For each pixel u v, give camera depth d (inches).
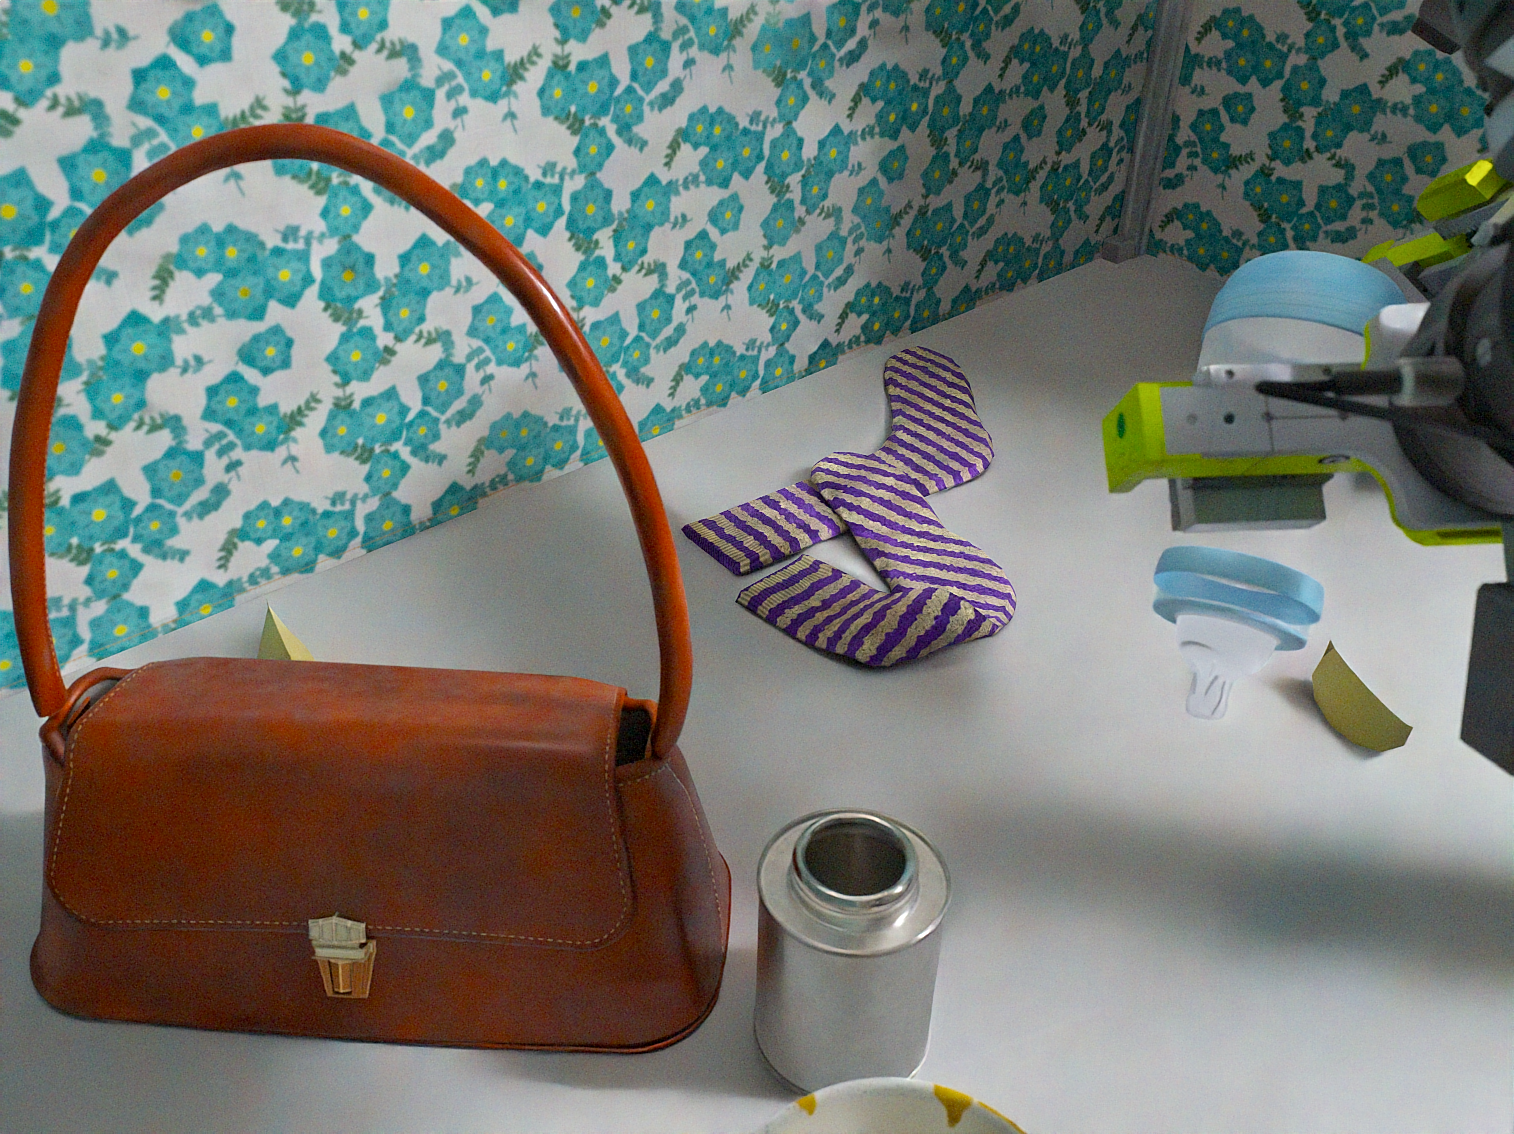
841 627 28.25
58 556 26.26
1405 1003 21.63
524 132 29.10
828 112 34.85
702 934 20.93
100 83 23.16
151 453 26.61
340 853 19.60
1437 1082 20.48
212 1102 19.75
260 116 25.20
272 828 19.56
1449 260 21.37
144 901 19.98
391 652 28.22
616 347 33.47
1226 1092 20.25
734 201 34.00
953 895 23.22
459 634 28.76
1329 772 25.91
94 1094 19.82
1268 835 24.53
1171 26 42.19
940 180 38.97
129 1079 20.03
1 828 24.00
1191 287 44.49
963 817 24.72
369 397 29.37
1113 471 15.01
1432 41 22.46
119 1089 19.89
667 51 30.68
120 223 17.09
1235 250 44.22
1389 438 14.16
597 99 29.98
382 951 20.11
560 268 31.29
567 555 31.23
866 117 35.85
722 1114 19.76
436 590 30.01
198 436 27.12
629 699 21.09
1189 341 41.18
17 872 23.19
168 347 25.92
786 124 34.05
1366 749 26.46
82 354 24.91
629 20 29.65
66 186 23.50
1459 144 38.00
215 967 20.37
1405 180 39.44
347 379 28.81
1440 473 13.78
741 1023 21.03
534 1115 19.68
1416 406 13.68
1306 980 21.94
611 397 17.67
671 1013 20.61
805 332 37.91
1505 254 13.06
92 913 20.11
